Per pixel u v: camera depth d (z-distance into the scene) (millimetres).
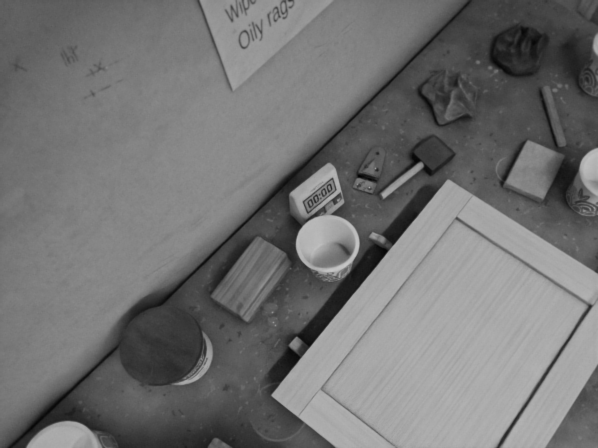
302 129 598
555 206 632
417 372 532
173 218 508
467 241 580
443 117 652
